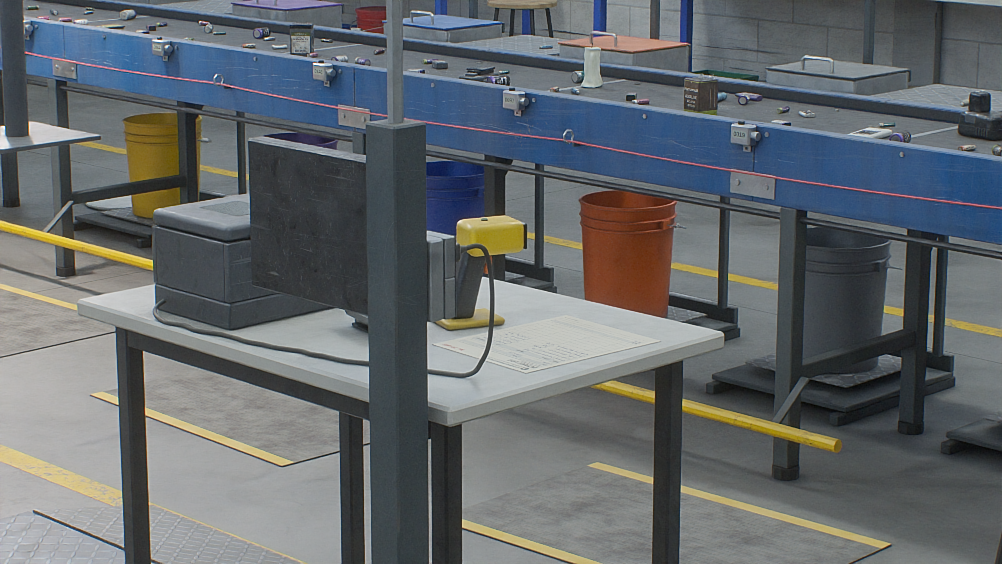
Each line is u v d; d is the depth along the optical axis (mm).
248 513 5330
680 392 3479
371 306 3002
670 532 3520
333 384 3215
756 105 5993
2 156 8953
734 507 5360
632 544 5106
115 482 5558
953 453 5796
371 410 3038
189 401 6244
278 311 3519
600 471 5631
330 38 7390
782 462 5574
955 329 7062
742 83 6176
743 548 5080
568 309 3596
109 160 10040
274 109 6787
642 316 3551
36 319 7159
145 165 8401
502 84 6308
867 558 5032
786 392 5527
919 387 5936
